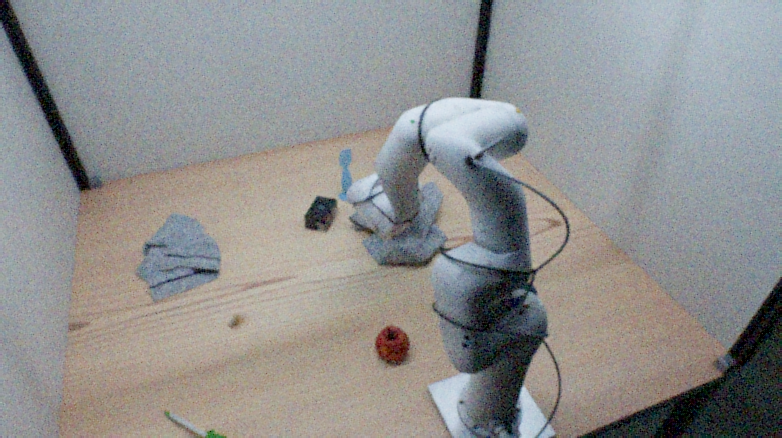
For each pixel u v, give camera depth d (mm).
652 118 1199
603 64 1302
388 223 1055
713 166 1081
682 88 1106
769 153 965
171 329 1184
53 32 1317
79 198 1539
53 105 1395
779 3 890
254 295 1263
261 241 1409
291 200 1545
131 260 1350
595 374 1105
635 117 1246
